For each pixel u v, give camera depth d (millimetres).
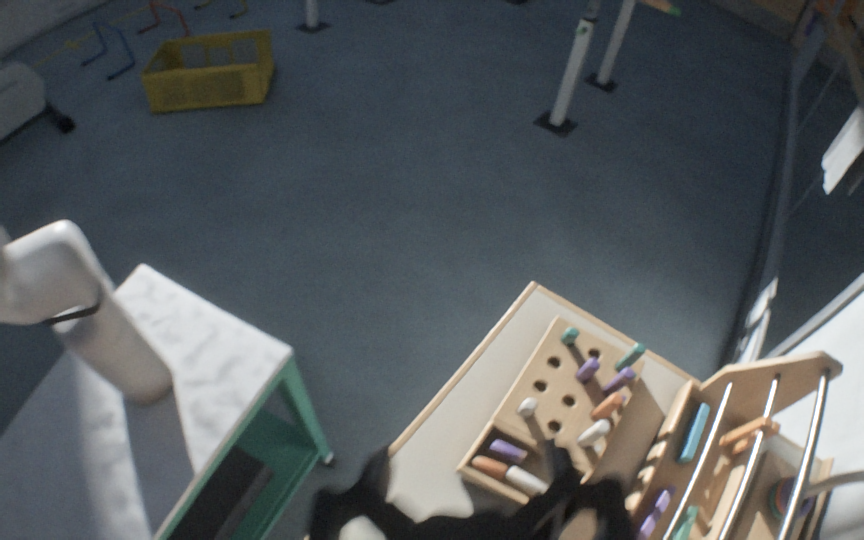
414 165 2056
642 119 2475
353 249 1765
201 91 2313
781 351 1144
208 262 1677
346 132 2158
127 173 1920
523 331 748
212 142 2067
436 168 2056
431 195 1958
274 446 1112
